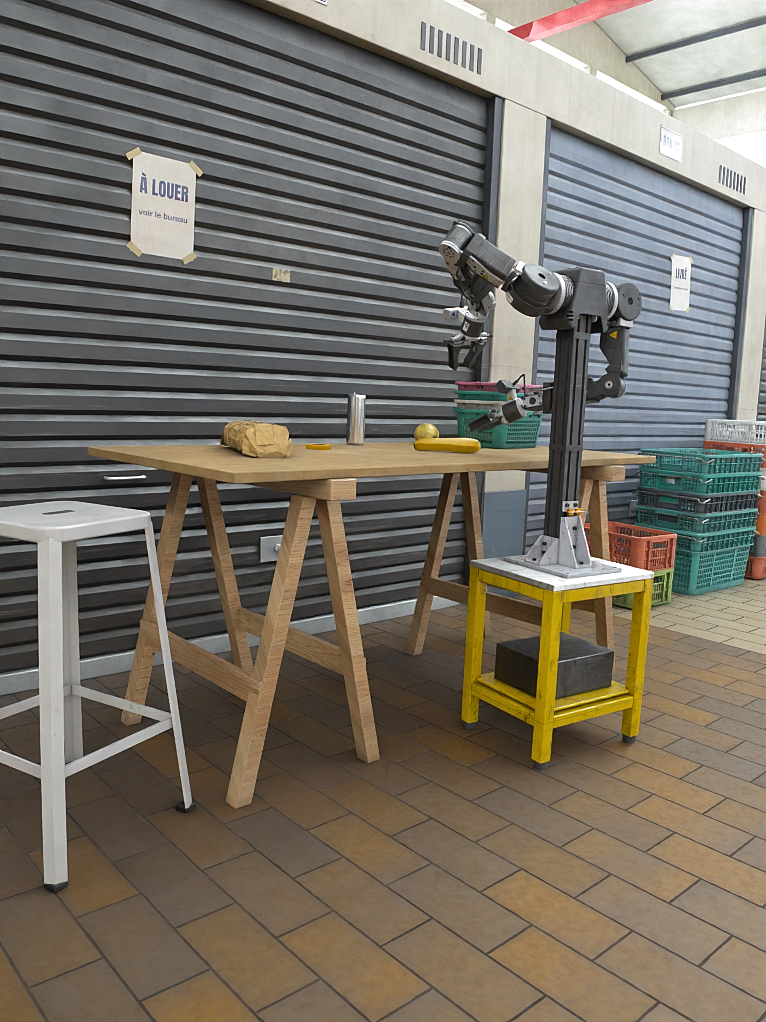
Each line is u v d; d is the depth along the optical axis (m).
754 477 4.115
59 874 1.429
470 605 2.198
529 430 2.798
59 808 1.429
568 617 2.381
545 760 2.000
